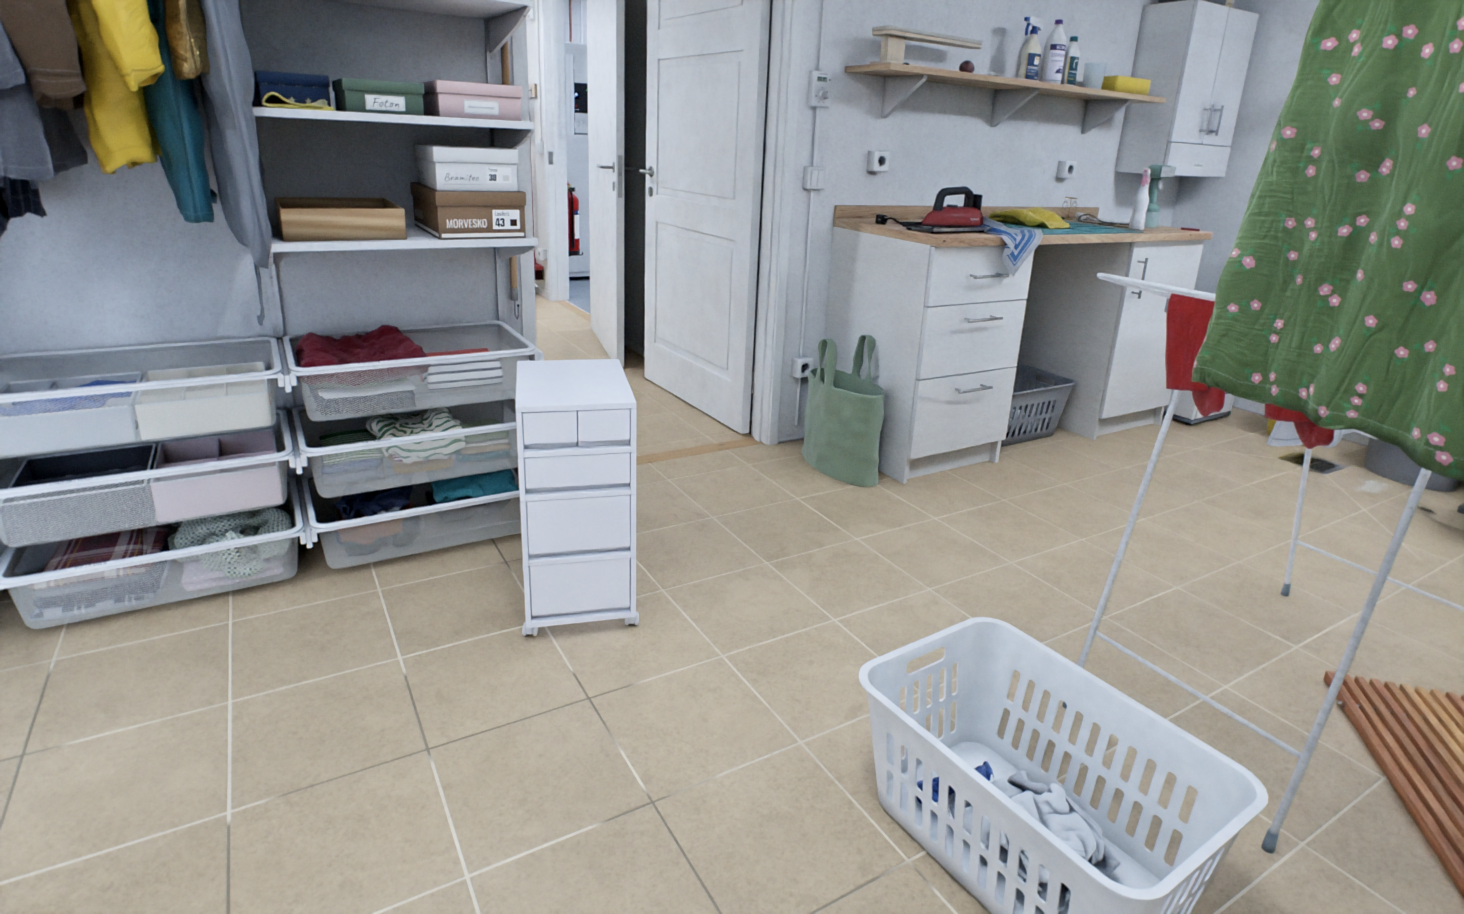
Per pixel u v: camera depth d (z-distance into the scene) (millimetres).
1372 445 3326
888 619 2116
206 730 1603
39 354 1962
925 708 1587
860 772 1591
